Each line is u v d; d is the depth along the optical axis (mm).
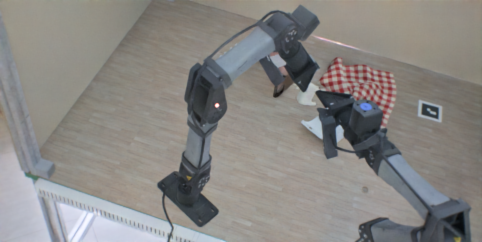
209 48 1938
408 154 1712
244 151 1640
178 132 1658
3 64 1180
